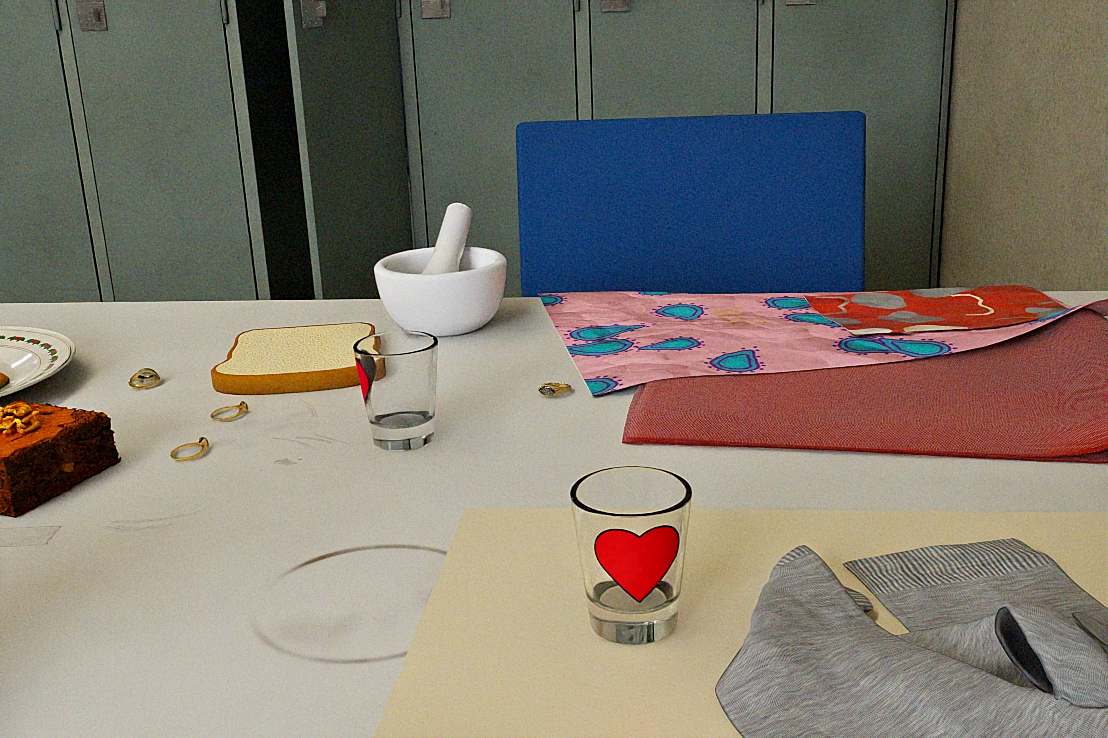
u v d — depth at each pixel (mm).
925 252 2027
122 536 578
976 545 526
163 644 481
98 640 486
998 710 388
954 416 672
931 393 709
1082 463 617
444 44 1995
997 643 432
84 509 610
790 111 1974
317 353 808
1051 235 1423
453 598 505
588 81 1993
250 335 856
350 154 1907
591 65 2003
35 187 2146
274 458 666
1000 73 1646
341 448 676
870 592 497
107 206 2144
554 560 535
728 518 569
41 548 569
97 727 429
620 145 1290
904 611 477
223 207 2123
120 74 2065
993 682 399
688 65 1967
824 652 437
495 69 2000
